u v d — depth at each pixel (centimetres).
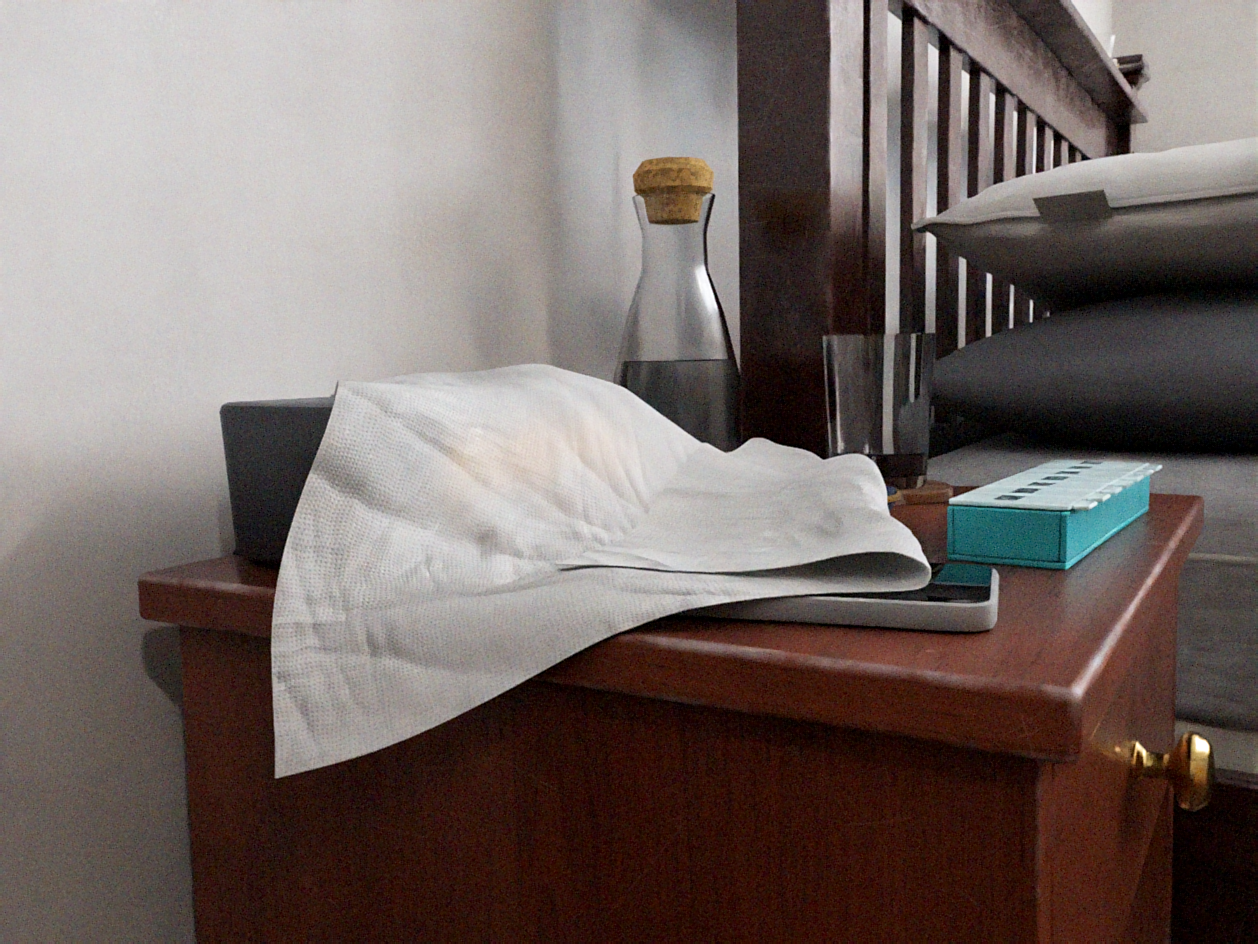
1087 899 40.4
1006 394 93.2
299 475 48.4
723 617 39.2
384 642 41.2
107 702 54.5
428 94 72.8
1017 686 31.2
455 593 43.0
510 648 39.0
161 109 56.0
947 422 123.8
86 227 52.7
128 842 55.8
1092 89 186.8
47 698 51.9
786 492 53.8
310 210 64.5
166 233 56.4
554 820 41.4
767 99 83.8
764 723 36.6
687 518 53.1
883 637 36.4
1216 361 85.2
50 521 51.7
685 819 38.5
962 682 32.0
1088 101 189.9
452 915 44.4
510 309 81.0
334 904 47.8
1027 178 95.8
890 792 34.6
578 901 41.2
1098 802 42.2
